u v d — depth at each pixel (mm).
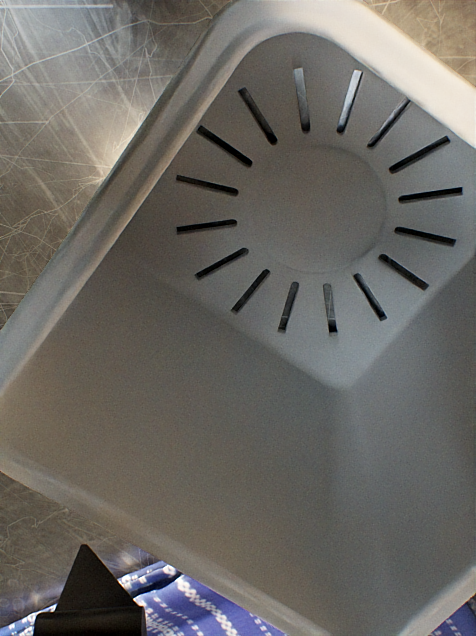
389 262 343
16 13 305
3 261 349
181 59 310
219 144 324
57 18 305
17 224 341
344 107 316
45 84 316
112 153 327
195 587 401
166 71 312
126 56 311
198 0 301
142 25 305
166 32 306
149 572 412
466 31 303
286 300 352
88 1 302
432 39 304
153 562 419
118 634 165
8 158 329
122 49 309
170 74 313
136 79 314
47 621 168
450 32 303
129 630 165
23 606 435
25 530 412
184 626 423
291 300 352
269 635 421
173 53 309
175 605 406
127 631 165
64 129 323
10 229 342
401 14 301
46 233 343
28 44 310
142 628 169
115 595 198
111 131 323
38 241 344
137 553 416
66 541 415
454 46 305
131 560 419
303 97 315
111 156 327
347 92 314
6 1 303
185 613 414
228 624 419
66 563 421
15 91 318
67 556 419
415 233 337
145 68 312
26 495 403
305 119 319
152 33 307
